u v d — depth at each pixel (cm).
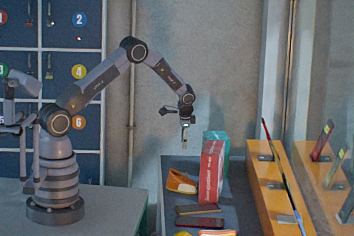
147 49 349.8
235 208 372.8
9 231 340.1
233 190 388.9
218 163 370.7
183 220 359.0
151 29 422.4
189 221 358.3
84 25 392.1
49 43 393.8
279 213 342.2
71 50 395.1
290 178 372.5
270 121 420.2
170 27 422.3
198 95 431.7
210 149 375.4
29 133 404.8
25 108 401.6
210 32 423.5
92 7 390.0
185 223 356.6
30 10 389.6
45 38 393.2
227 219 363.3
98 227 345.8
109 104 431.7
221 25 422.7
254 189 380.0
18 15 390.1
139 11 419.9
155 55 353.3
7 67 396.2
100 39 394.0
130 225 348.3
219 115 434.6
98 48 395.0
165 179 397.3
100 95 401.3
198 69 428.2
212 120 435.2
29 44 393.7
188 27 422.5
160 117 434.2
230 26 422.9
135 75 428.2
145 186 443.6
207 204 372.9
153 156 439.5
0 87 398.7
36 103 401.1
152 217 448.2
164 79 358.9
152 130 435.8
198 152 439.5
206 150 374.3
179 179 384.5
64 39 393.5
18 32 392.1
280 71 413.8
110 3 418.5
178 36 423.6
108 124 434.5
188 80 429.5
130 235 340.7
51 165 341.8
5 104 289.5
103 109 402.8
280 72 413.9
